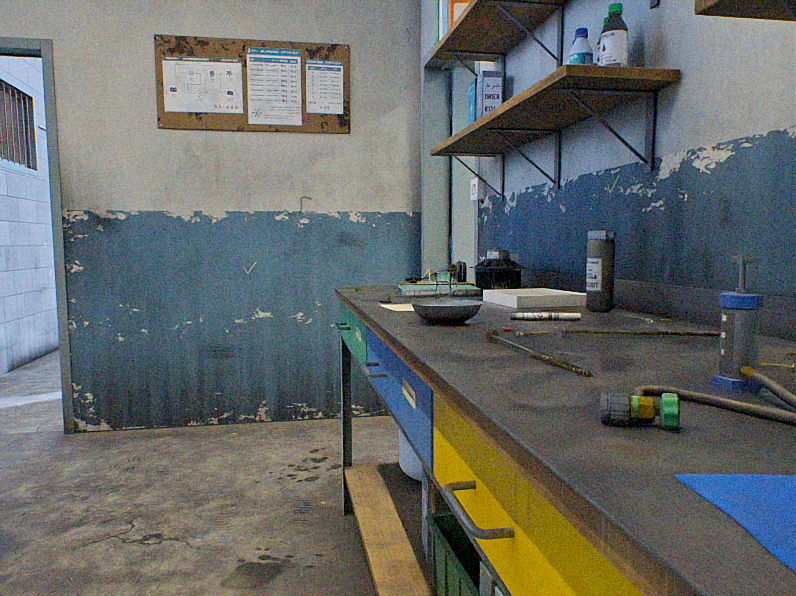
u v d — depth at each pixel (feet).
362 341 5.617
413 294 6.103
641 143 4.729
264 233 11.749
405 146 12.075
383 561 5.587
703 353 2.952
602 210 5.324
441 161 11.933
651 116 4.545
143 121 11.178
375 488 7.248
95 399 11.485
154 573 6.584
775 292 3.476
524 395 2.157
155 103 11.186
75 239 11.162
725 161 3.843
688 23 4.160
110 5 10.902
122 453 10.364
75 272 11.215
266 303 11.881
